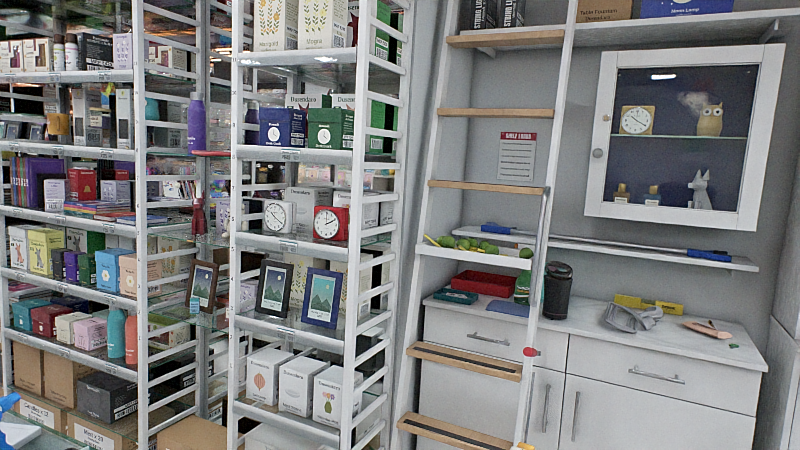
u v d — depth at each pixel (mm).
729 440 1471
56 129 2230
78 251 2116
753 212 1543
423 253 1623
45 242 2145
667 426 1540
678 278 1872
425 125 1753
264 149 1537
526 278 1844
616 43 1856
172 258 2063
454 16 1724
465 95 2090
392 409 1776
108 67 2048
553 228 2054
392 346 1725
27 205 2176
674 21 1569
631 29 1662
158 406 1990
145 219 1837
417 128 1695
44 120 2355
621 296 1923
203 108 1838
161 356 1976
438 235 1986
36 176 2159
